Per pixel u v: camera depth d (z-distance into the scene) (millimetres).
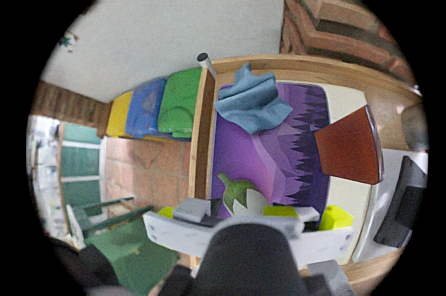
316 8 76
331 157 121
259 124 153
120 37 253
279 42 332
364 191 127
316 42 135
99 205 842
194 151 180
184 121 438
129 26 222
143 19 214
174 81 475
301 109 167
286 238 54
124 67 435
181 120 442
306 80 169
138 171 1325
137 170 1332
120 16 168
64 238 712
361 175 70
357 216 126
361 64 139
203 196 208
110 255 398
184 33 313
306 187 157
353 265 108
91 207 744
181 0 181
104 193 1640
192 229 65
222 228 61
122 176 1438
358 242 114
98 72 401
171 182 1162
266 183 175
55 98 334
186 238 67
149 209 1153
